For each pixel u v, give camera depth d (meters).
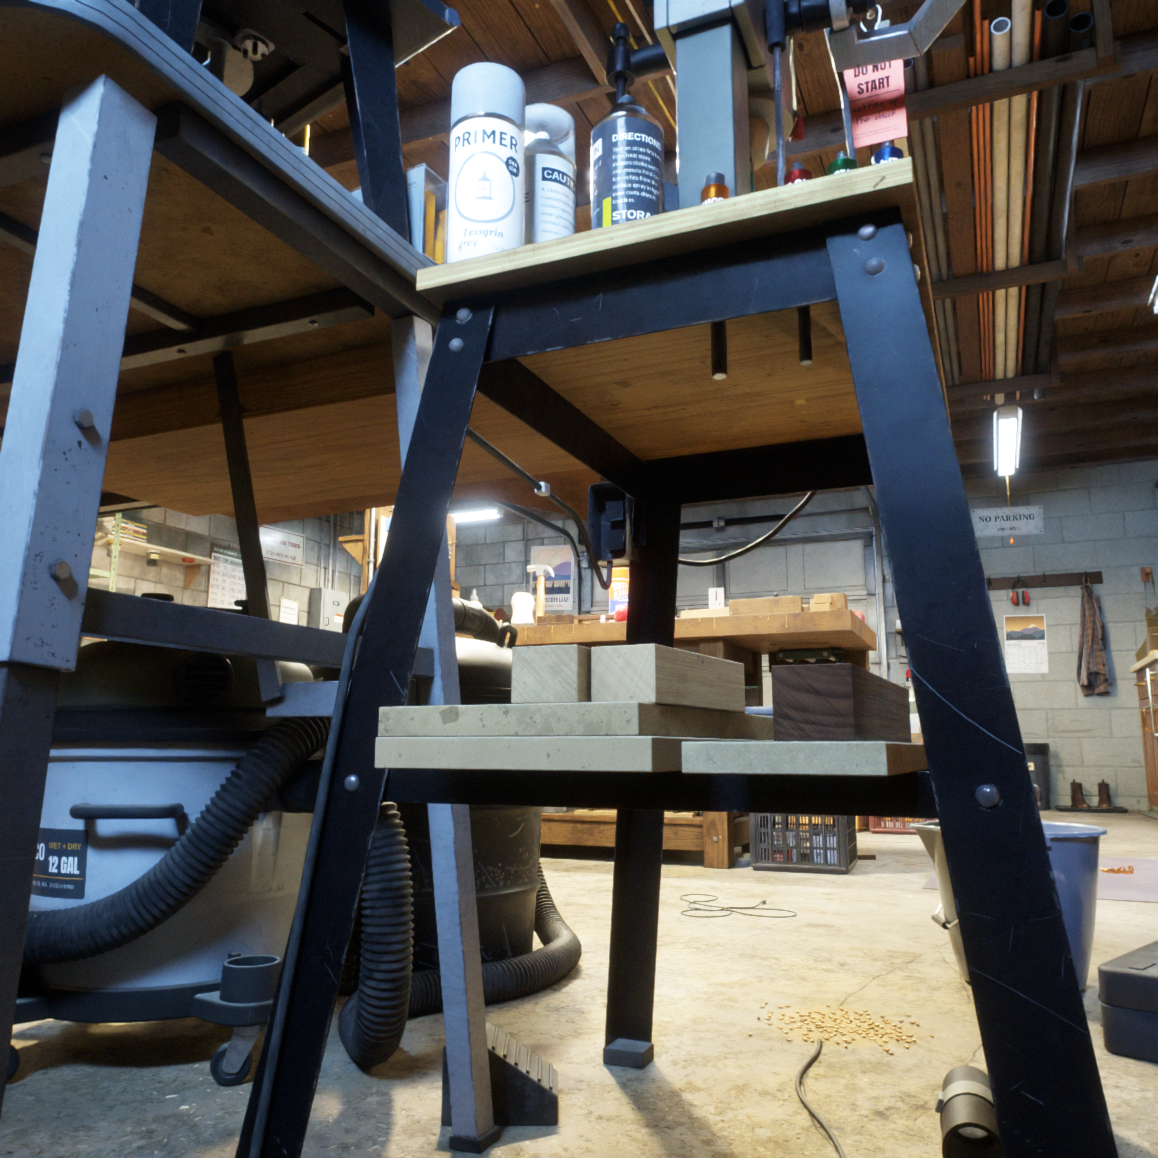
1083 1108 0.467
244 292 1.018
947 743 0.540
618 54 1.054
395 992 1.130
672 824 3.431
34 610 0.572
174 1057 1.285
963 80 2.681
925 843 1.760
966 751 0.535
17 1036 1.376
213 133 0.743
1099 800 6.501
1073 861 1.612
